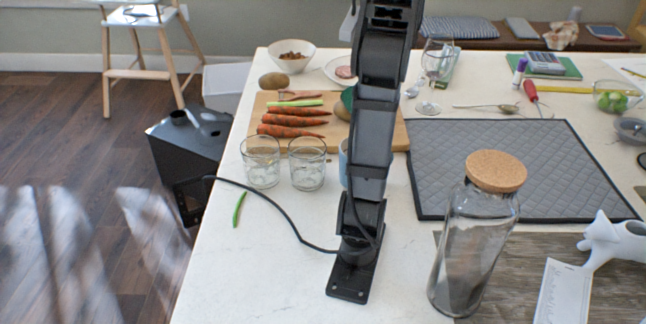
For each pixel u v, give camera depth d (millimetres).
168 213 2127
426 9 2963
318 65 1405
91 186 2269
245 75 2869
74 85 3084
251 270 776
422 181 957
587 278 767
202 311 711
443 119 1153
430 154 1039
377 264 791
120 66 3221
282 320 701
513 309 721
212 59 3185
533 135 1109
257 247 817
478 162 563
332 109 1150
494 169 552
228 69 2817
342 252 759
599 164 1015
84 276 1835
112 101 2925
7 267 1864
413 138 1084
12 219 2079
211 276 765
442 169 997
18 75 3185
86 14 2984
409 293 745
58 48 3144
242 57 3179
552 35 2713
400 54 580
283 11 2972
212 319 701
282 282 758
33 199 2187
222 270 775
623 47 2724
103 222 2074
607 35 2786
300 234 844
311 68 1388
